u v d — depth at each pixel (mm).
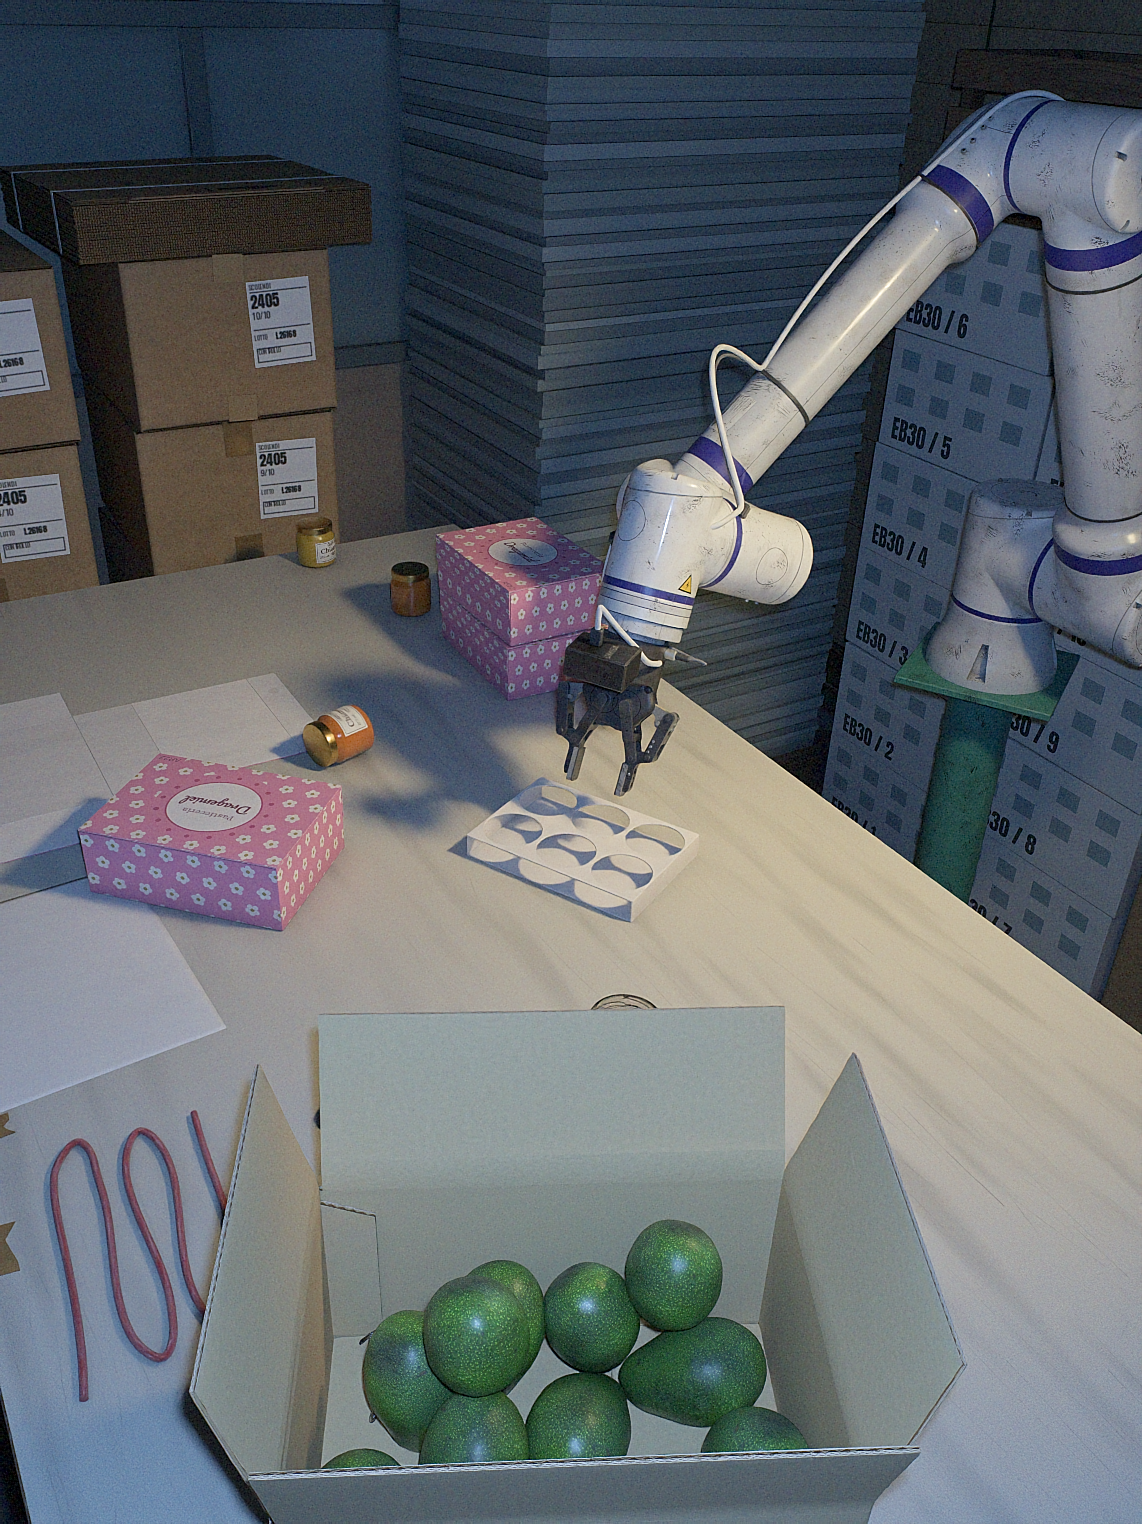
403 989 1256
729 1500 653
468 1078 842
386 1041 835
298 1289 764
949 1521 836
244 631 1917
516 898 1384
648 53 2134
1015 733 2560
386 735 1670
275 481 2270
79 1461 853
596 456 2443
